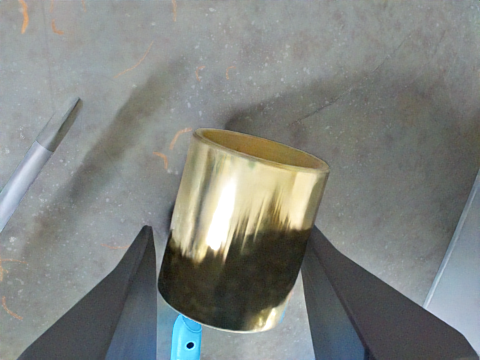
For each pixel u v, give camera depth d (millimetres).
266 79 169
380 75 186
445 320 219
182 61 157
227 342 194
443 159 211
